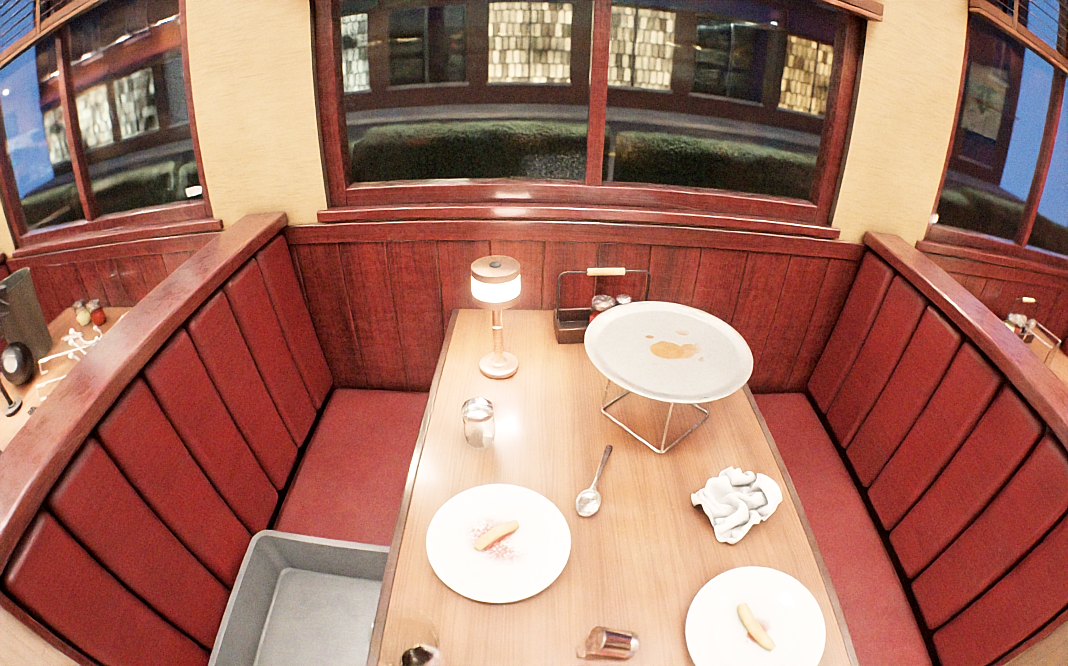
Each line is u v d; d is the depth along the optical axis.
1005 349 0.676
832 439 1.402
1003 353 0.669
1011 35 0.753
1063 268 1.253
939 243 1.211
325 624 0.803
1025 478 0.567
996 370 0.705
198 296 0.791
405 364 1.439
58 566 0.356
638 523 0.762
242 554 0.842
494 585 0.644
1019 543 0.537
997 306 1.332
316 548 0.859
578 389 1.058
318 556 0.874
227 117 0.995
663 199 1.192
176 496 0.675
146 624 0.498
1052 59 0.733
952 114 0.967
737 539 0.700
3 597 0.231
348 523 1.041
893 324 1.071
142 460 0.602
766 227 1.189
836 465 1.214
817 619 0.560
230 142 1.035
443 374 1.087
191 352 0.779
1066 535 0.426
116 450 0.545
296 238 1.190
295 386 1.204
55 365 0.983
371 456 1.233
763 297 1.317
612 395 1.043
